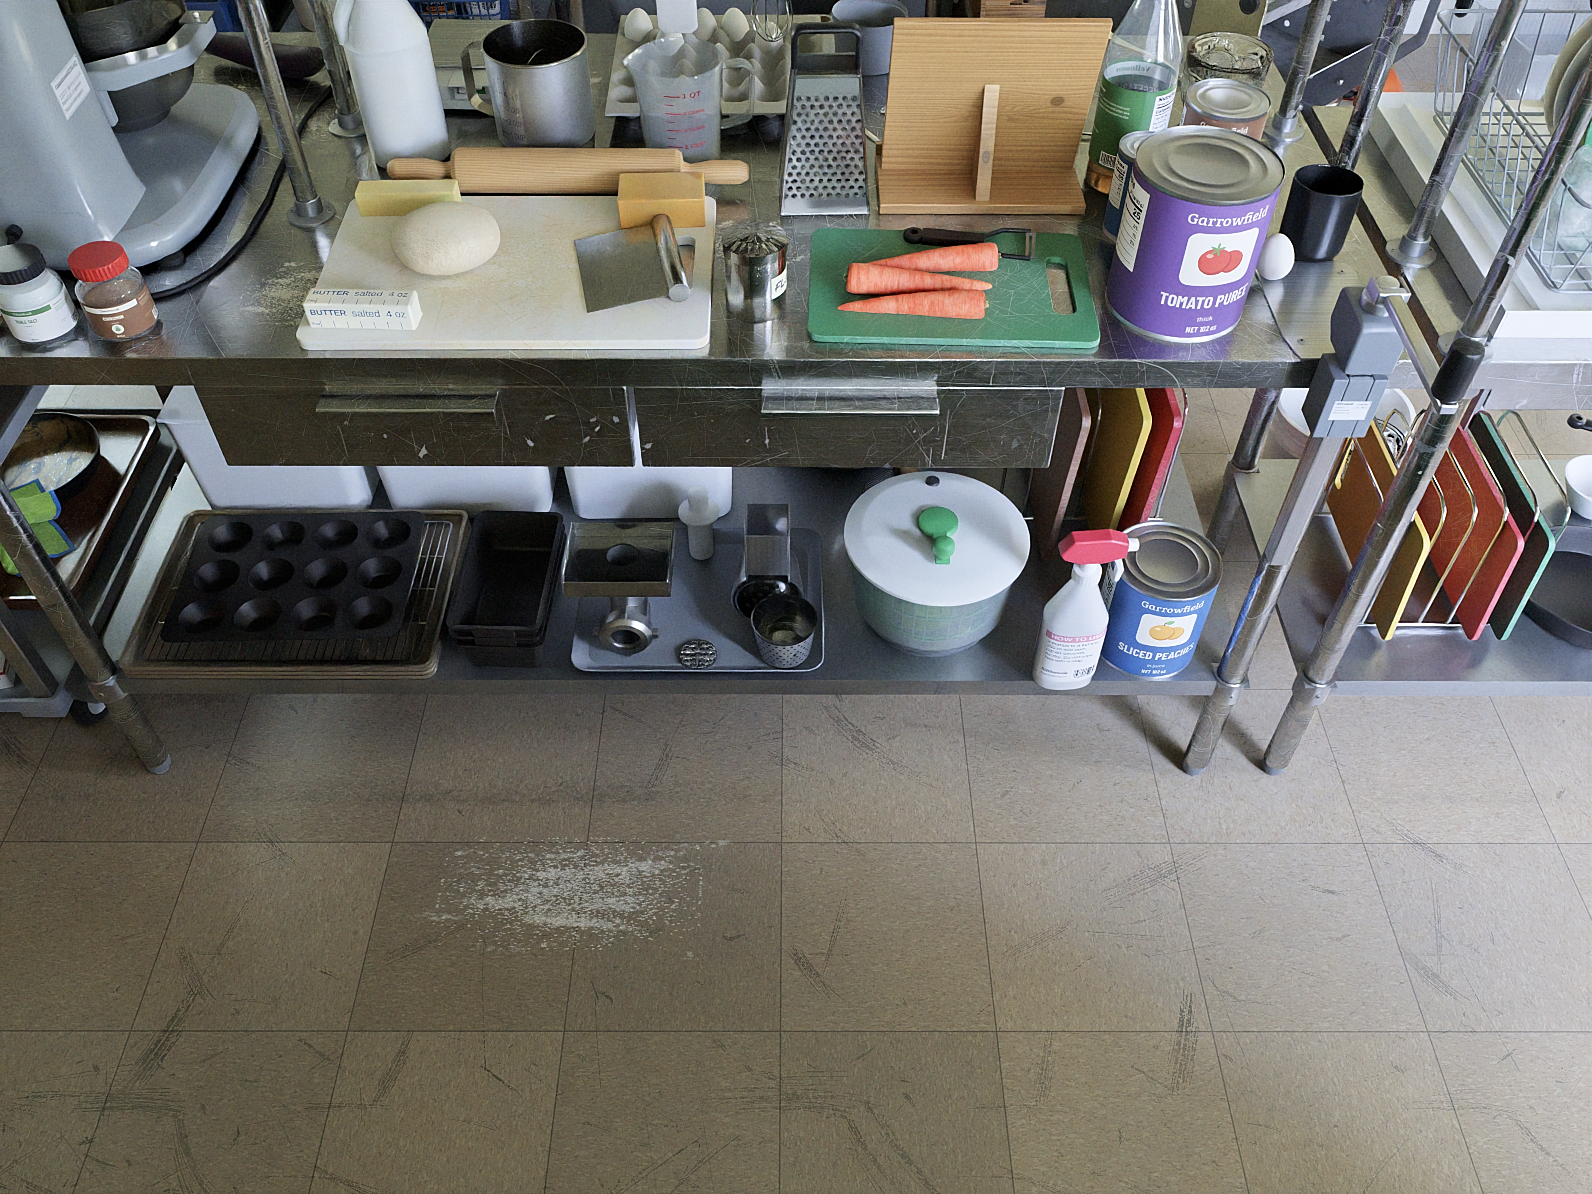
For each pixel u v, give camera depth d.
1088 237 1.600
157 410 2.445
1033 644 1.977
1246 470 2.241
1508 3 1.347
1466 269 1.524
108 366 1.441
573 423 1.508
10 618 1.879
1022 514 2.144
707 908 1.950
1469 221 1.599
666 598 2.033
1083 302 1.493
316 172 1.696
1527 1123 1.740
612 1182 1.684
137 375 1.450
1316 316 1.487
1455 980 1.878
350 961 1.890
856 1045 1.809
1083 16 2.409
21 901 1.954
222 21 3.296
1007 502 1.950
